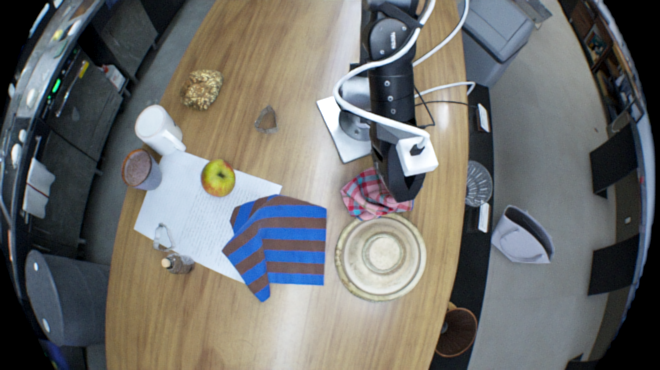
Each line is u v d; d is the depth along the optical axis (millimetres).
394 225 571
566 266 1460
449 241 589
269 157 638
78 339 767
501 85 1845
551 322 1348
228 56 719
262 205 581
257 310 546
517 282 1448
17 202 726
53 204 1090
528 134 1734
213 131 655
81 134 1291
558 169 1664
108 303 527
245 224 568
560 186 1627
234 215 587
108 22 1214
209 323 533
